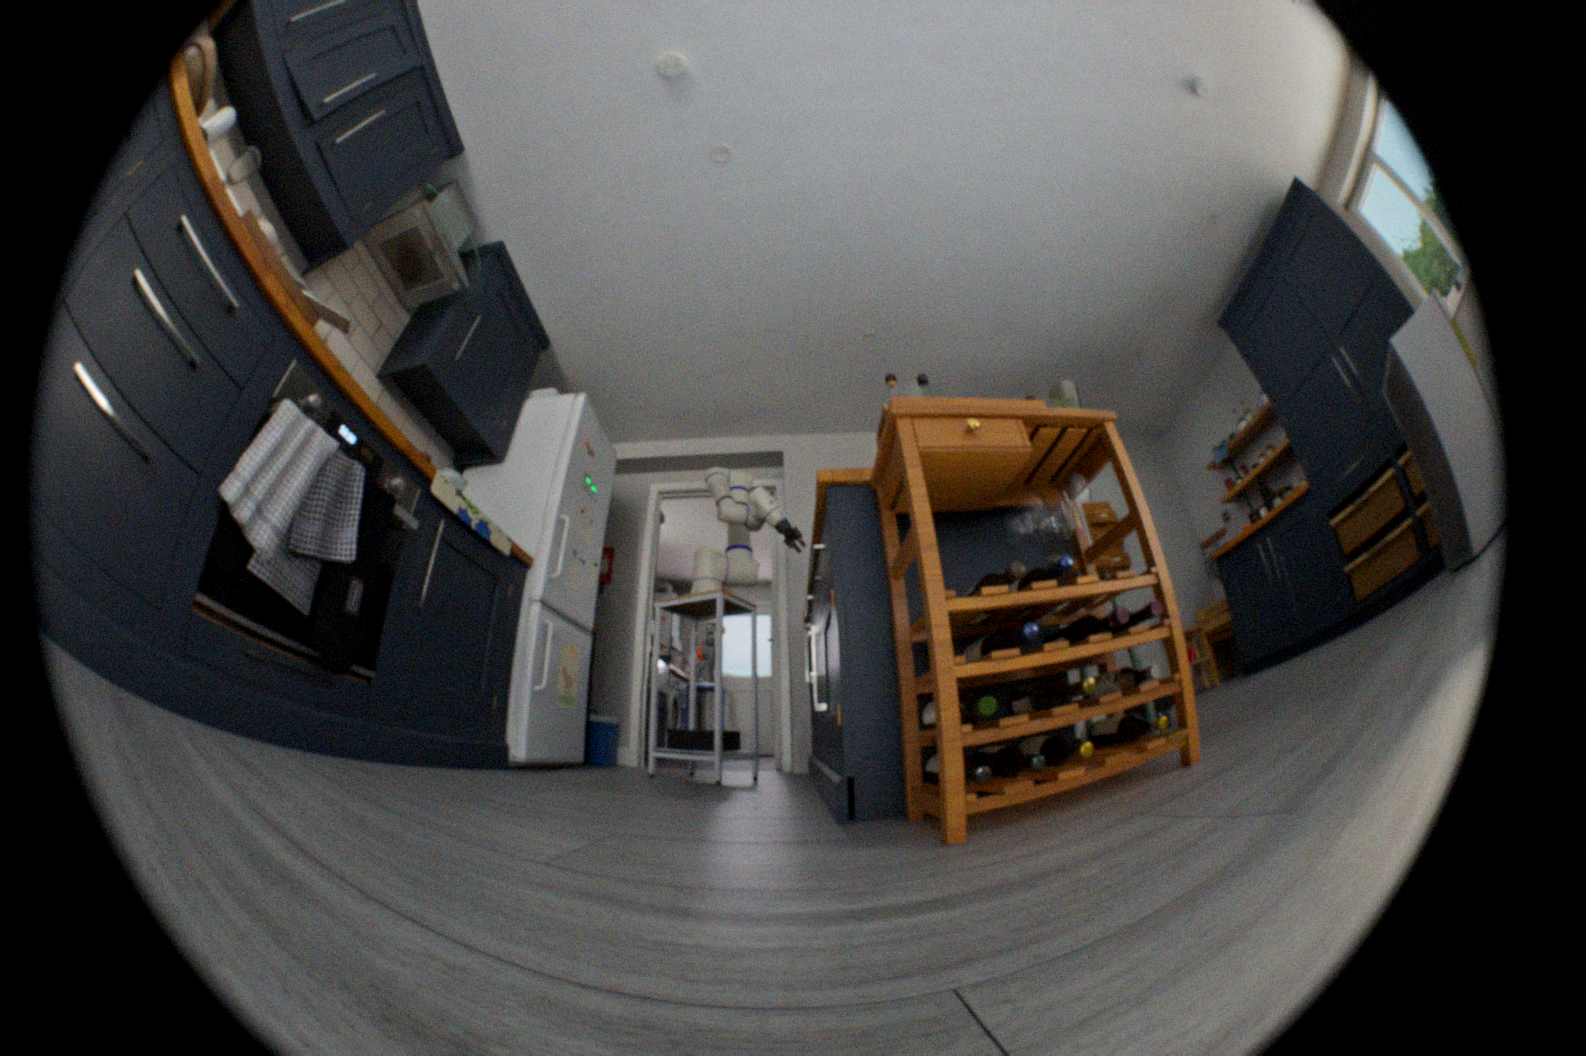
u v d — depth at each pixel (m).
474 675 1.383
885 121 1.475
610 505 3.494
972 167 1.618
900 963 0.229
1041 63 1.077
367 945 0.119
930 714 0.858
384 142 0.922
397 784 0.661
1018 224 1.849
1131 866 0.273
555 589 1.933
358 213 0.934
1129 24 0.718
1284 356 1.394
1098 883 0.269
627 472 3.607
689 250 2.083
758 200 1.851
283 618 0.611
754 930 0.320
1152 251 1.784
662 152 1.606
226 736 0.341
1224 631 2.171
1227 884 0.136
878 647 1.066
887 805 0.881
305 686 0.644
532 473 2.099
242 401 0.508
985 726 0.716
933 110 1.398
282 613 0.610
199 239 0.266
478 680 1.402
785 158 1.660
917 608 1.106
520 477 2.092
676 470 3.598
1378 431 0.727
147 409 0.238
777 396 3.079
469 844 0.449
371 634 0.904
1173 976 0.079
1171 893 0.179
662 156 1.624
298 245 0.889
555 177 1.639
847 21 1.078
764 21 1.092
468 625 1.394
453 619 1.312
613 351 2.664
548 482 2.067
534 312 2.312
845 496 1.269
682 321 2.493
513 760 1.480
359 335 1.341
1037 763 0.636
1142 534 0.817
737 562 2.483
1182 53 0.700
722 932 0.314
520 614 1.755
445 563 1.301
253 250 0.428
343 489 0.800
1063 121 1.299
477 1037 0.084
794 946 0.282
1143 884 0.222
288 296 0.576
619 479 3.605
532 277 2.122
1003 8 0.893
